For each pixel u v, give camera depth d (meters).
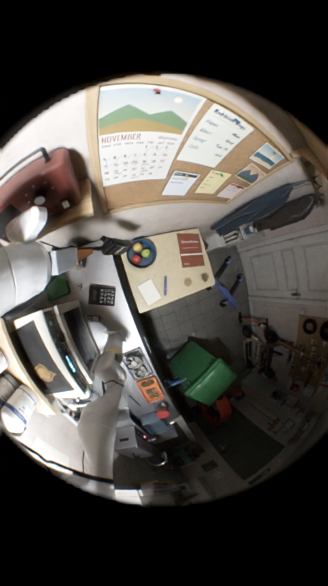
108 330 0.638
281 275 1.377
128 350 0.670
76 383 0.294
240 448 0.770
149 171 0.266
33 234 0.086
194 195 0.469
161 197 0.435
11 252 0.059
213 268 1.891
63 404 0.366
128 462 0.326
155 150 0.190
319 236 0.634
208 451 0.990
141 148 0.173
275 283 1.521
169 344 1.697
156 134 0.137
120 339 0.596
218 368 1.013
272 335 1.447
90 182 0.235
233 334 2.060
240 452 0.678
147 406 0.701
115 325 0.650
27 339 0.237
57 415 0.267
